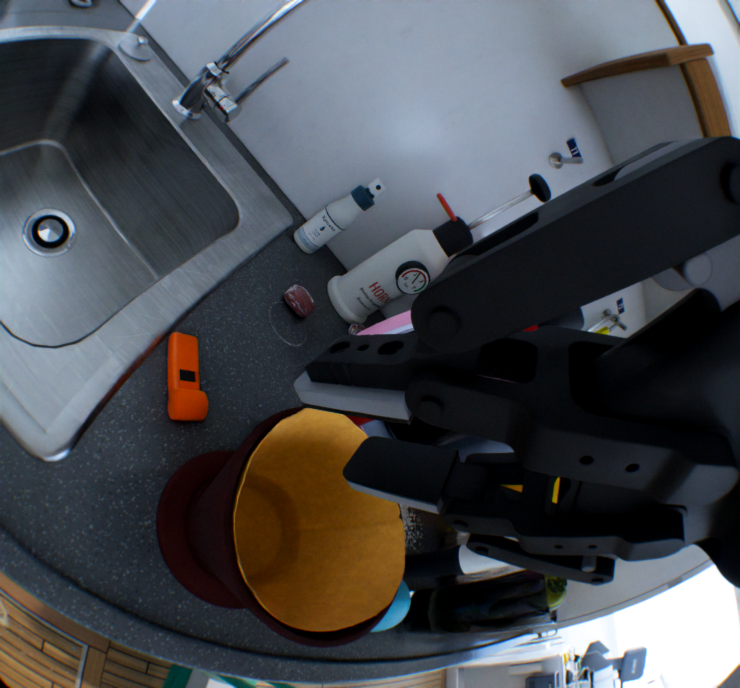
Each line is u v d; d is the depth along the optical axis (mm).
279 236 381
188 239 353
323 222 388
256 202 362
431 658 194
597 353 58
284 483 178
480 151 387
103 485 104
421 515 354
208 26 267
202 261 242
